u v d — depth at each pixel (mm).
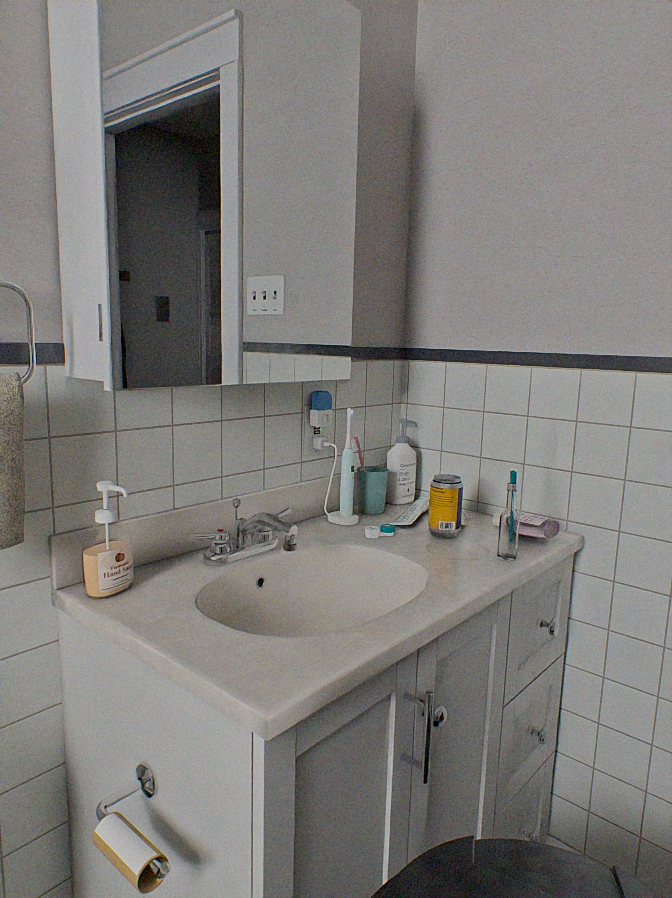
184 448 1132
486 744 1136
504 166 1374
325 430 1404
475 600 989
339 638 840
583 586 1356
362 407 1500
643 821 1329
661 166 1176
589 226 1272
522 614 1195
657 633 1267
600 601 1336
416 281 1555
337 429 1442
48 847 1035
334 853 827
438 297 1519
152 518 1086
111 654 889
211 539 1105
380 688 843
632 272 1229
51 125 896
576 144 1271
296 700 696
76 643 959
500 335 1425
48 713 1004
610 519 1303
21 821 994
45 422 938
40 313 919
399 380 1598
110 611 903
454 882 744
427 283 1535
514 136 1352
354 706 803
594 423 1302
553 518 1383
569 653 1394
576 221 1288
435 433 1559
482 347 1458
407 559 1164
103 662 908
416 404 1586
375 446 1559
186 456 1137
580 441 1325
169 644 811
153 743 840
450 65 1431
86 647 938
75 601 934
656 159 1180
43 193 900
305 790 762
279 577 1169
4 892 989
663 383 1208
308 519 1387
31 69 866
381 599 1201
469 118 1415
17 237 882
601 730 1366
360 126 1376
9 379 833
